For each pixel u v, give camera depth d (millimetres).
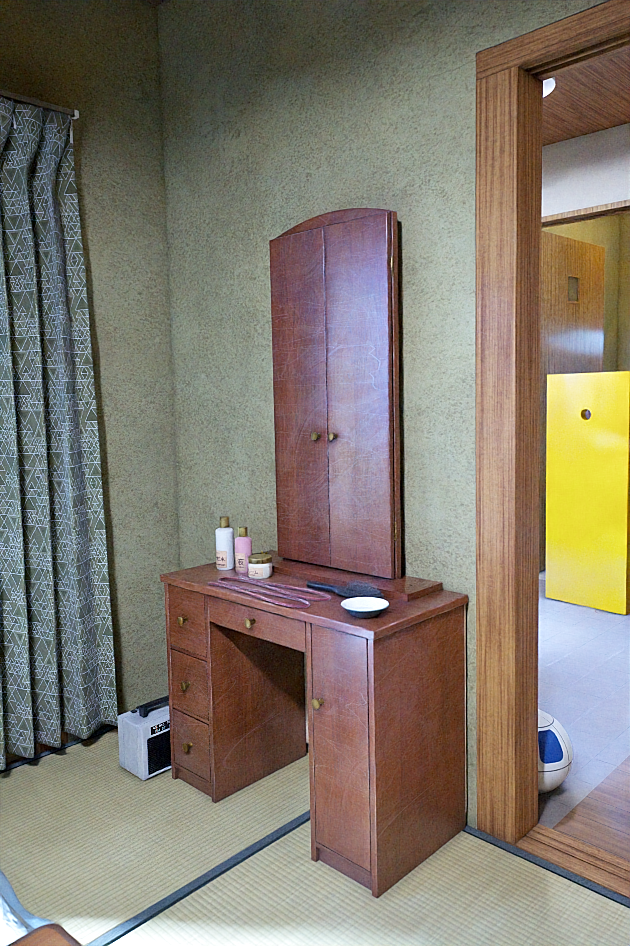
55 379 2264
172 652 2133
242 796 2081
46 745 2384
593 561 3752
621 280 5776
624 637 3333
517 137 1677
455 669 1838
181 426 2653
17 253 2168
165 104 2561
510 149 1688
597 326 4874
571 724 2481
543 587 4200
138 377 2561
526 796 1866
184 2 2444
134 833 1918
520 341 1734
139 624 2614
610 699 2673
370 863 1656
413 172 1876
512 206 1696
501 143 1703
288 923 1581
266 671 2164
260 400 2348
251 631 1877
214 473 2543
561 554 3892
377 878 1646
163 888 1702
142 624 2623
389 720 1650
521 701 1824
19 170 2132
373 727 1614
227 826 1938
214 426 2521
